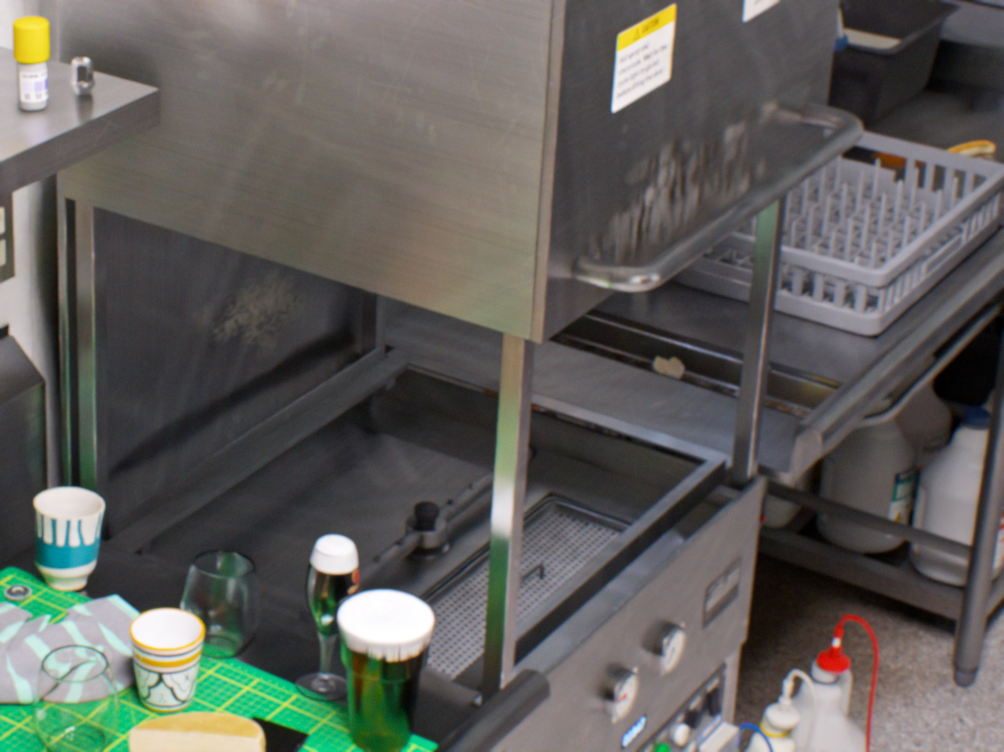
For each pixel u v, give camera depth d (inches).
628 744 116.23
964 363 186.57
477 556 120.37
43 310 115.61
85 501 112.70
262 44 99.45
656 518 116.56
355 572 102.47
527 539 122.63
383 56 96.01
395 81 96.05
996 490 158.52
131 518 117.31
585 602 112.02
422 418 132.74
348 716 102.99
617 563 113.93
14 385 112.11
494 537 101.41
